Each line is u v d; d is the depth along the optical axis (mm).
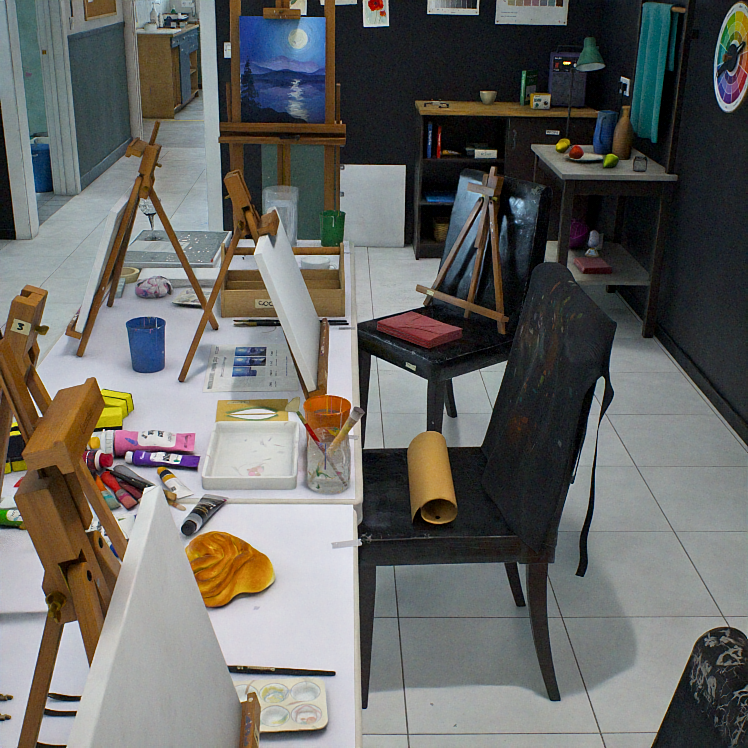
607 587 2836
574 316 2068
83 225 6606
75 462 754
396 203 6164
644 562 2959
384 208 6168
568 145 5008
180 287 2910
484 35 5869
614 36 5593
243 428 2005
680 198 4485
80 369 2315
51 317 4891
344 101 5989
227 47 5839
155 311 2706
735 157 3857
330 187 4897
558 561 2956
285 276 2130
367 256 6026
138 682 829
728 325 3918
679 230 4496
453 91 5985
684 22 4260
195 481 1825
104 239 2273
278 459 1904
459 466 2461
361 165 6109
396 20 5824
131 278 2941
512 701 2386
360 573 2205
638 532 3117
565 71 5705
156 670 884
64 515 805
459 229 3537
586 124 5677
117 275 2649
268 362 2374
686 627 2668
